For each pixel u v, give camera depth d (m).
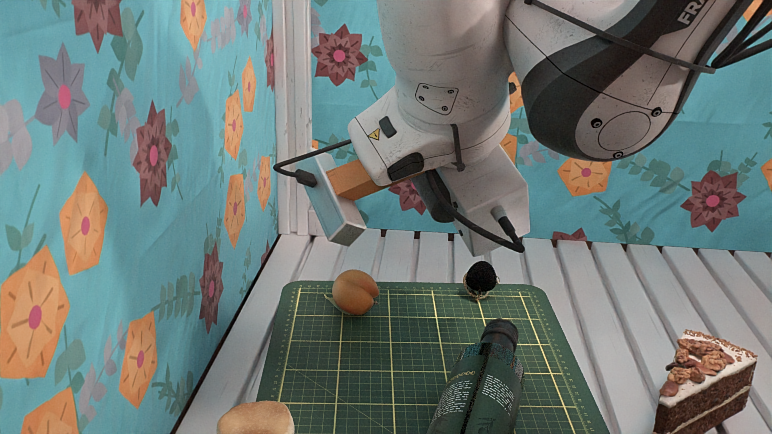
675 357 0.636
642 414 0.648
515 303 0.819
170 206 0.577
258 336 0.747
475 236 0.621
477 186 0.603
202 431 0.610
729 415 0.646
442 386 0.672
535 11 0.477
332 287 0.776
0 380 0.362
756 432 0.631
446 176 0.614
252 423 0.563
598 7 0.451
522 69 0.484
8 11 0.351
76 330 0.436
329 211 0.597
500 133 0.583
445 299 0.823
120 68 0.474
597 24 0.437
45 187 0.392
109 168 0.466
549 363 0.711
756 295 0.861
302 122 0.920
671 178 0.948
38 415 0.399
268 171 0.903
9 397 0.371
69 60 0.410
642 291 0.861
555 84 0.443
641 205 0.965
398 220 1.002
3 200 0.355
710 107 0.910
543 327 0.773
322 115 0.956
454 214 0.592
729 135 0.921
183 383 0.633
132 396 0.525
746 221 0.961
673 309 0.824
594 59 0.428
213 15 0.656
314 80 0.939
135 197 0.509
